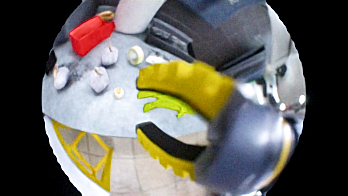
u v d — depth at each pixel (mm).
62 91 69
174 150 54
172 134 248
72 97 96
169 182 868
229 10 175
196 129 318
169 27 409
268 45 348
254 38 378
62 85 62
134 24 226
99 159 503
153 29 346
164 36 377
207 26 424
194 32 487
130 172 664
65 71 64
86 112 120
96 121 133
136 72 240
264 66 521
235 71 702
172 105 279
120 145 752
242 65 582
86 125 111
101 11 151
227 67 724
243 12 204
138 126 80
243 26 323
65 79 69
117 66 204
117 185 454
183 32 491
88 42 111
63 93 72
